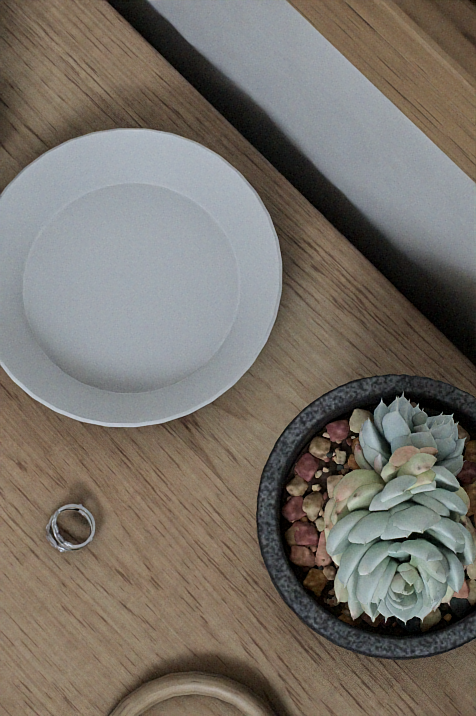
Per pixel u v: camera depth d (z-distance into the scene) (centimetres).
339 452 70.5
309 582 69.2
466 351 86.0
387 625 69.0
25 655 76.3
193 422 78.4
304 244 80.2
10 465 78.2
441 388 70.0
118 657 76.2
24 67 82.4
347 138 75.3
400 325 79.3
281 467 69.4
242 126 88.3
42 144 81.5
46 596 76.8
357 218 83.8
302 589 68.3
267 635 76.3
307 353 79.1
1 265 78.6
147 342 78.8
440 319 85.4
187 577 76.9
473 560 66.5
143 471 78.0
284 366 78.9
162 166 79.7
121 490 77.8
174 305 79.1
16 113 81.9
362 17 28.9
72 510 77.4
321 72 71.4
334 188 83.1
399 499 64.2
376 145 72.8
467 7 27.8
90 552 77.2
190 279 79.4
